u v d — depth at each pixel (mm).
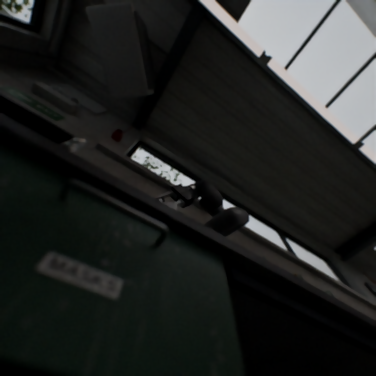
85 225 306
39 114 1505
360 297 2562
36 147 351
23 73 1878
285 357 724
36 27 2038
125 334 226
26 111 1440
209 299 339
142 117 2510
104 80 2487
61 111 1741
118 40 1800
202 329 288
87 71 2441
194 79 2508
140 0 2152
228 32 2184
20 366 167
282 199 3339
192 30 2101
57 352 184
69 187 306
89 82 2513
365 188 3251
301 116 2730
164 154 2721
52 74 2295
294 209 3438
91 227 309
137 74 1925
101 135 1841
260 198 3327
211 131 2797
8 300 192
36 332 186
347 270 3435
